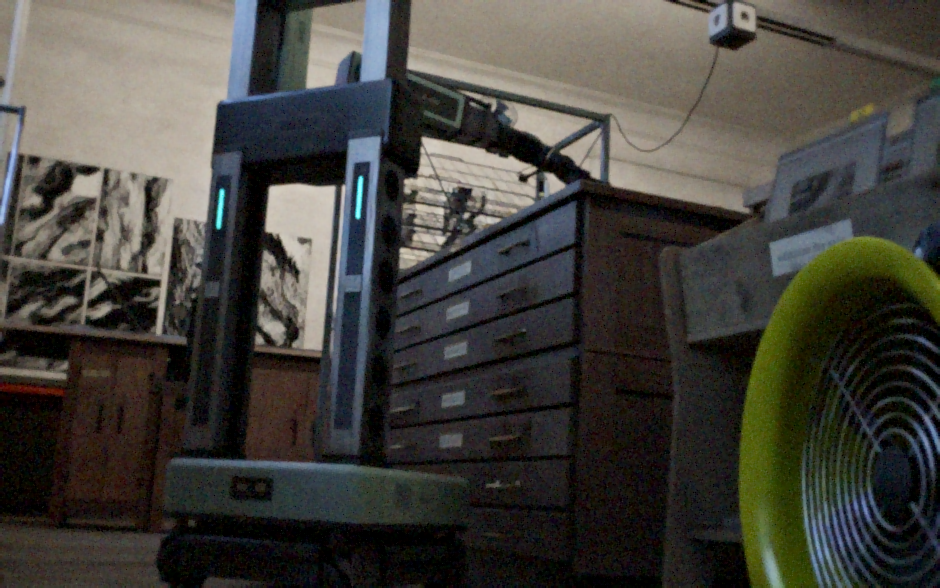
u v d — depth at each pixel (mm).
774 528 984
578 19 8177
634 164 9880
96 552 3250
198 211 8103
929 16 7817
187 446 2183
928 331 845
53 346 5055
